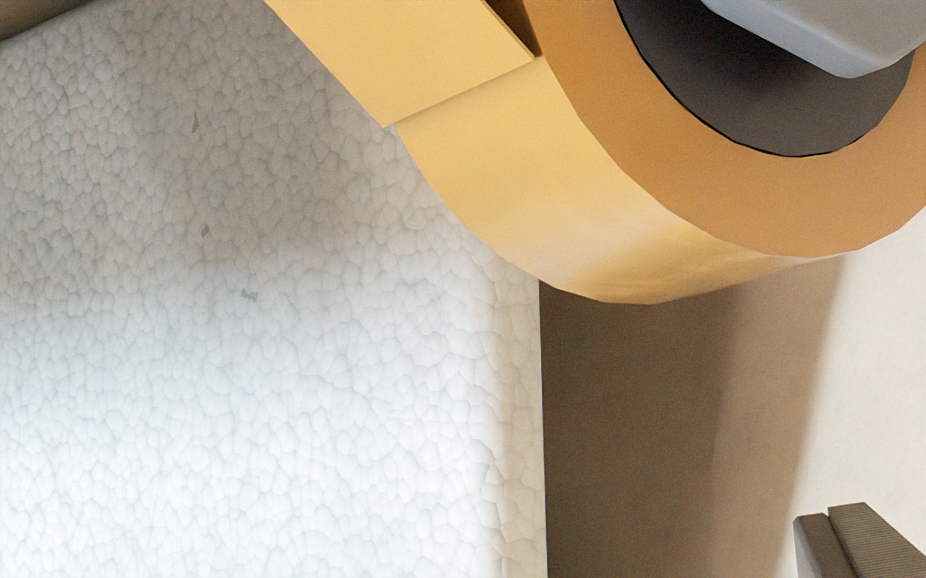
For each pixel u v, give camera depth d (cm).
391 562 48.8
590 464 56.9
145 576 55.9
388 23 36.3
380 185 51.4
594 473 56.6
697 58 37.3
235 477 53.7
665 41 36.9
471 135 37.3
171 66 59.0
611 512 55.5
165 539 55.5
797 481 51.3
